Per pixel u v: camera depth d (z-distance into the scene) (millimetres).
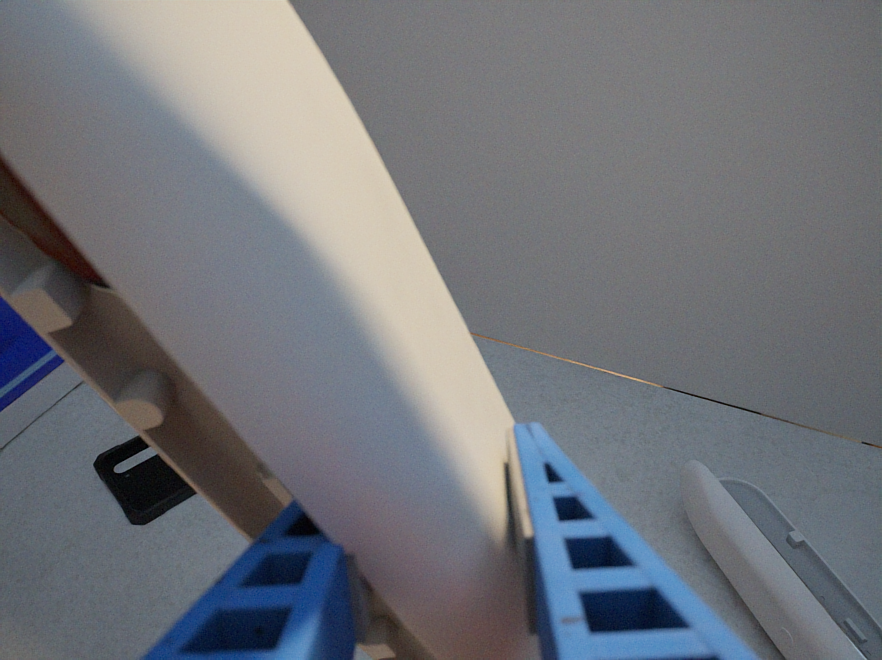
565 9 478
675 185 516
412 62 551
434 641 90
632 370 631
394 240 86
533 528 77
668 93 481
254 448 66
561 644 58
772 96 453
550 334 649
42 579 487
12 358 597
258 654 59
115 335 131
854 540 499
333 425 67
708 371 597
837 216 478
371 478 72
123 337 132
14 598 476
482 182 587
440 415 80
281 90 65
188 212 53
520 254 612
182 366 59
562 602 63
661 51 467
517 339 670
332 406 66
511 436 104
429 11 521
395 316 75
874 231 473
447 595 85
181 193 52
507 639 96
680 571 483
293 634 61
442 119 569
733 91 462
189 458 148
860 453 561
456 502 82
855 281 498
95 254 52
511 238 606
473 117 556
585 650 57
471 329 688
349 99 596
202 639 63
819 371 551
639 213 541
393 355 72
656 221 539
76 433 596
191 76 53
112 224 51
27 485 553
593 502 81
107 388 131
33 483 554
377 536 76
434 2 515
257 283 58
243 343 59
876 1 400
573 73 501
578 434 584
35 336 618
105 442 588
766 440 574
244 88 59
